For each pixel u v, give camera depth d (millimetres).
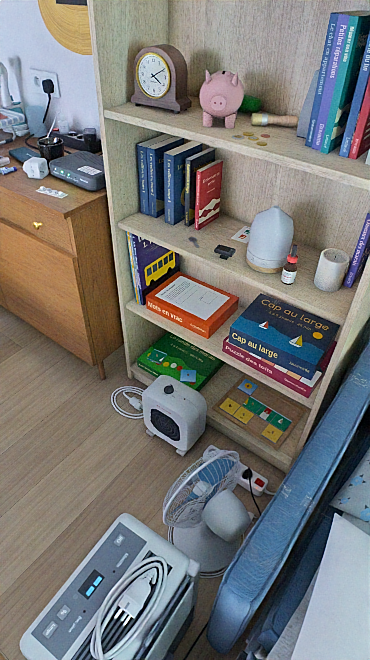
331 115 772
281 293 1006
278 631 740
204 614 1106
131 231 1224
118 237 1275
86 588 721
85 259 1267
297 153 814
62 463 1432
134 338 1606
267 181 1139
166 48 931
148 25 1008
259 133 901
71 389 1675
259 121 926
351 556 678
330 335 1195
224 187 1237
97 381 1710
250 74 1003
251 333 1193
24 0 1334
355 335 1076
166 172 1134
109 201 1191
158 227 1222
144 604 705
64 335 1557
